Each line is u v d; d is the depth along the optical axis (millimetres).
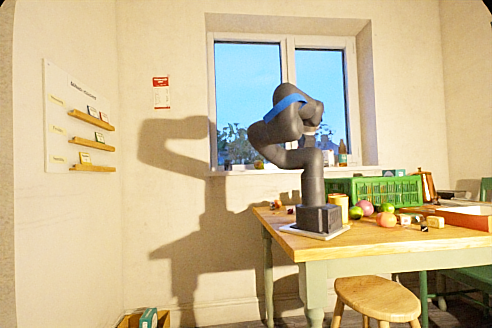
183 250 1273
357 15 1438
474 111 1317
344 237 607
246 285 1306
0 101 623
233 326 1244
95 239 984
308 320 571
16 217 625
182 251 1272
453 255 623
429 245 557
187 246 1276
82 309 888
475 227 637
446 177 1473
